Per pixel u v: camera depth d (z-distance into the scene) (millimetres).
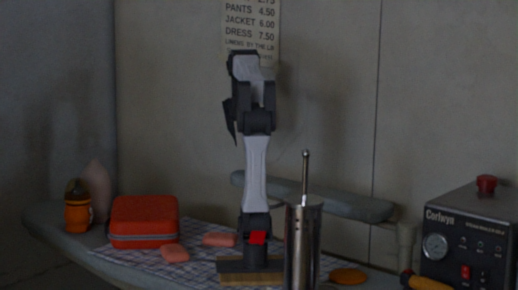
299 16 3177
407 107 3015
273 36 3246
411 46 2967
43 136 3516
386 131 3074
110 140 3747
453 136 2945
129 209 3099
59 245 3162
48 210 3344
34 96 3456
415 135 3018
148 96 3627
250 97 2758
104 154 3738
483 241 2616
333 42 3122
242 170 3264
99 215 3216
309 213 2589
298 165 3295
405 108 3020
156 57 3566
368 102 3091
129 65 3651
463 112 2911
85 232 3161
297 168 3300
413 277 2546
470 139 2915
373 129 3100
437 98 2951
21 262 3549
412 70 2980
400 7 2962
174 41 3502
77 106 3602
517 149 2836
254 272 2843
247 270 2840
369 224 2987
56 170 3587
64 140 3588
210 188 3540
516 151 2839
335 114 3171
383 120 3073
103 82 3670
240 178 3216
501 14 2784
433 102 2961
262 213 2844
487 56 2833
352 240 3229
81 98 3609
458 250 2664
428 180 3023
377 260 3188
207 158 3521
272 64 3271
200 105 3491
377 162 3115
